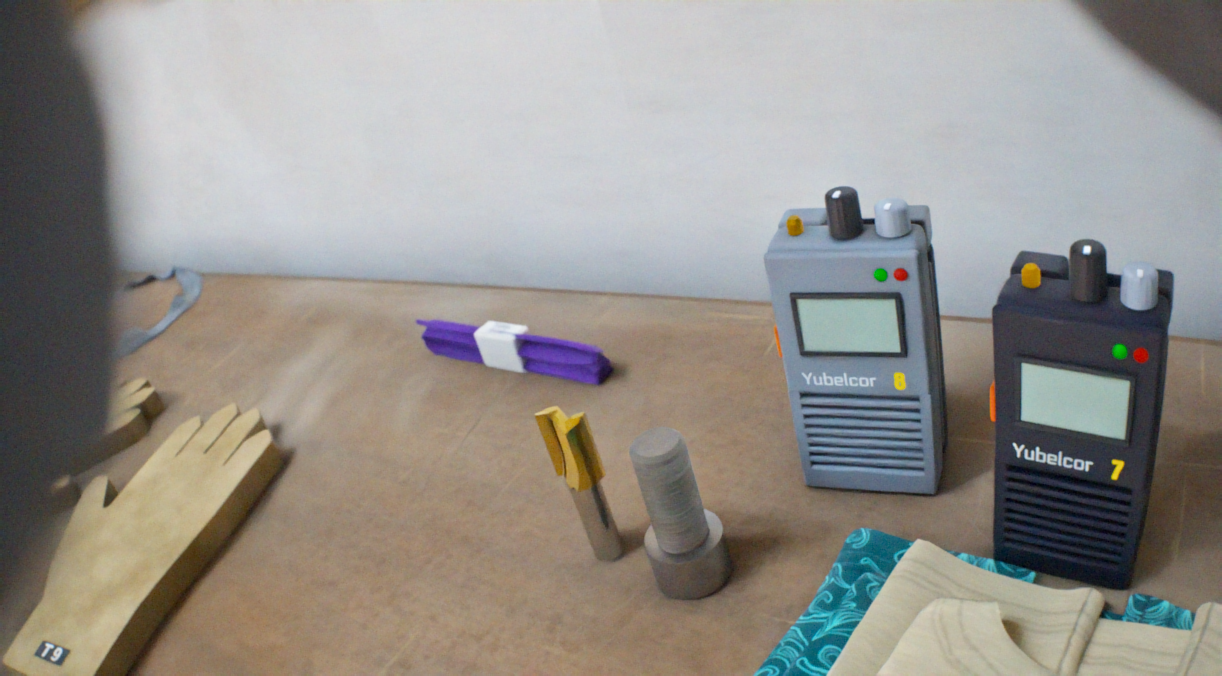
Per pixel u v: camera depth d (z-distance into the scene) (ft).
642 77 1.609
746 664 0.987
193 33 2.235
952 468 1.159
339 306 2.195
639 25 1.546
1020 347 0.816
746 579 1.101
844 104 1.430
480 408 1.611
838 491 1.188
